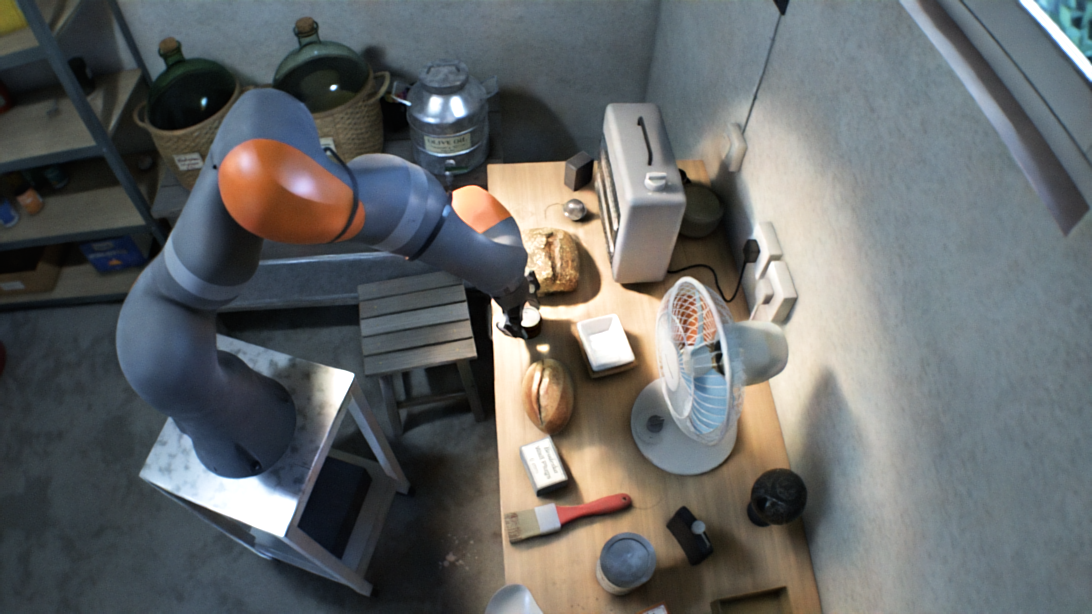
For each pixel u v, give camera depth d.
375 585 1.866
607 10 1.915
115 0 1.627
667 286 1.408
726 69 1.399
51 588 1.757
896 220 0.803
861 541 0.919
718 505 1.147
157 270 0.843
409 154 1.979
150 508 1.946
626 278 1.373
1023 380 0.574
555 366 1.212
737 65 1.329
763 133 1.233
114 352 2.264
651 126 1.287
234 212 0.706
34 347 2.259
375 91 1.821
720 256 1.458
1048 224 0.525
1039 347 0.548
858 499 0.932
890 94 0.780
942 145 0.684
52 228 1.964
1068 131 0.549
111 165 1.728
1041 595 0.527
